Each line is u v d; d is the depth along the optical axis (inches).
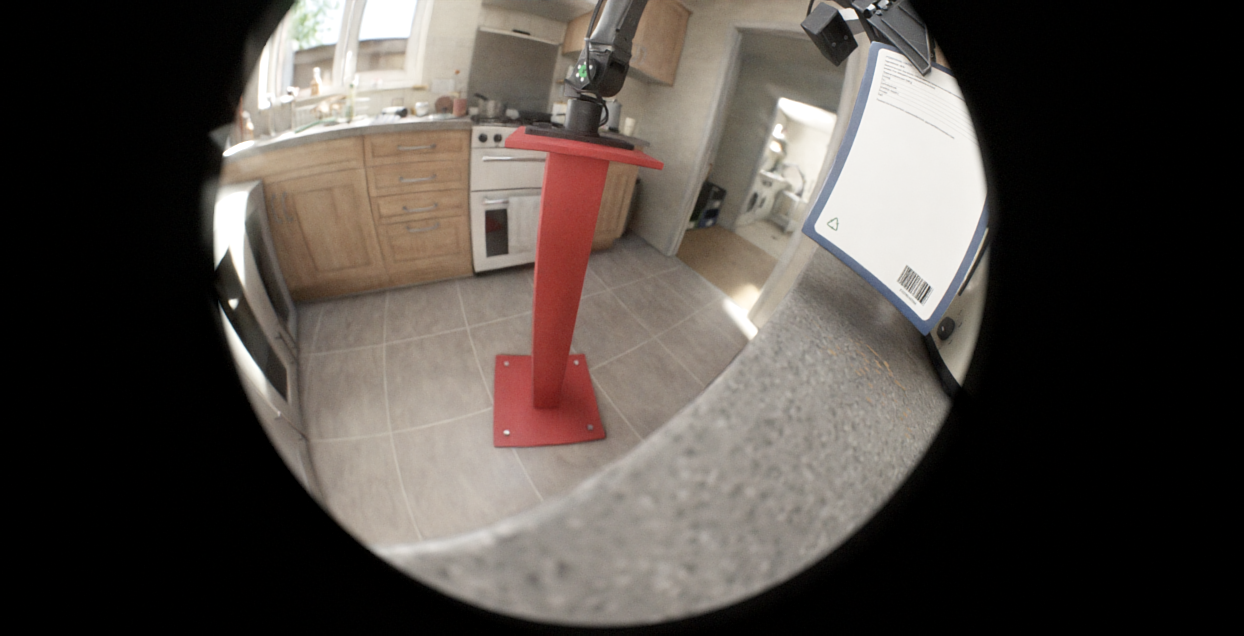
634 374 40.35
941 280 2.13
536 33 49.15
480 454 22.29
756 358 3.64
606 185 61.82
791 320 4.80
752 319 58.57
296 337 20.74
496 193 44.46
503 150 41.02
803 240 46.36
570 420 30.13
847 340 4.25
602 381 37.99
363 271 34.35
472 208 42.91
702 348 48.37
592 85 12.60
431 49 37.44
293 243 21.84
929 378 2.39
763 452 2.05
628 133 60.30
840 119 33.46
